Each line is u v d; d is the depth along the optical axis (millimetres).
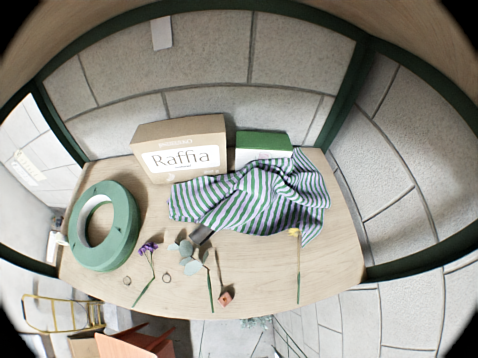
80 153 369
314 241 317
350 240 315
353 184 383
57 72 128
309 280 266
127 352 377
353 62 236
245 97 336
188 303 232
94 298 865
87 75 188
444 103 75
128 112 313
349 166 397
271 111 375
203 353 869
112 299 200
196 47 223
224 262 287
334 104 349
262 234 308
